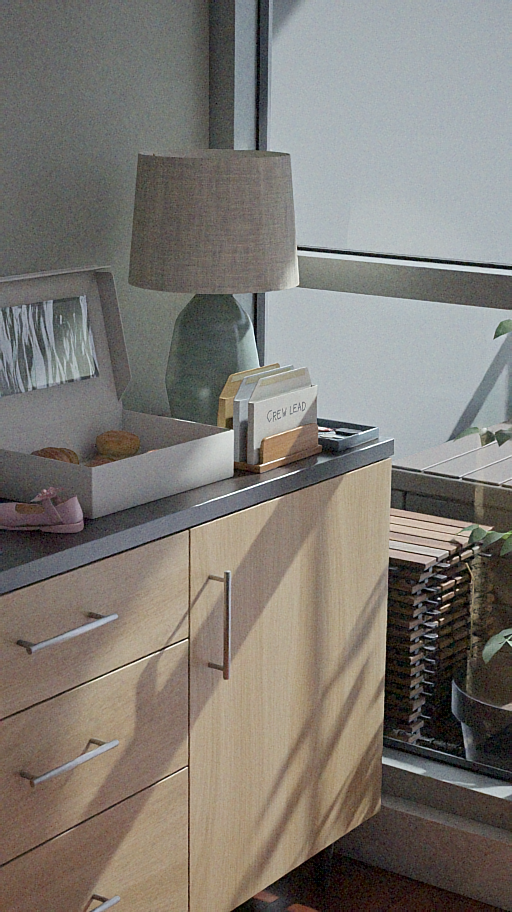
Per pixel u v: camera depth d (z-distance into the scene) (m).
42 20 2.507
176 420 2.466
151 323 2.826
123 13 2.653
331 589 2.586
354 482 2.595
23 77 2.493
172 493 2.313
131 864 2.266
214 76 2.846
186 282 2.498
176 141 2.808
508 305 2.600
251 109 2.874
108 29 2.630
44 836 2.106
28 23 2.484
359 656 2.687
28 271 2.563
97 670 2.144
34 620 2.030
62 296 2.452
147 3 2.696
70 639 2.090
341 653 2.639
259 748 2.485
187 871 2.378
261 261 2.511
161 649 2.256
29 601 2.017
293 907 2.766
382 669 2.756
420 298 2.691
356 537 2.624
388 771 2.905
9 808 2.043
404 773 2.886
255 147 2.900
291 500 2.456
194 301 2.614
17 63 2.478
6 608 1.985
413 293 2.697
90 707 2.143
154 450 2.421
